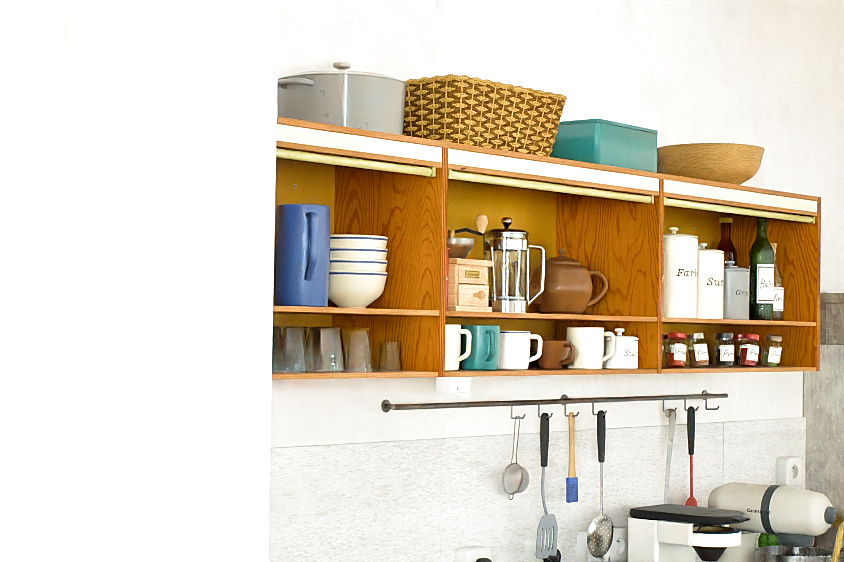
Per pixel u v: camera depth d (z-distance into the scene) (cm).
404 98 307.9
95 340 222.8
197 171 209.5
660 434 414.7
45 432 229.9
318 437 326.1
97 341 222.5
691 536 378.1
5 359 237.3
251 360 215.7
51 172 231.3
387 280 318.1
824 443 480.0
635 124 410.1
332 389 329.2
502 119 330.4
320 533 324.4
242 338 214.5
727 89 442.9
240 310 214.3
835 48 488.8
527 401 367.2
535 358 338.4
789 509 398.3
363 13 337.1
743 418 447.3
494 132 329.3
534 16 379.8
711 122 436.7
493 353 322.6
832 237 486.2
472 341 324.7
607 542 384.5
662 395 417.8
